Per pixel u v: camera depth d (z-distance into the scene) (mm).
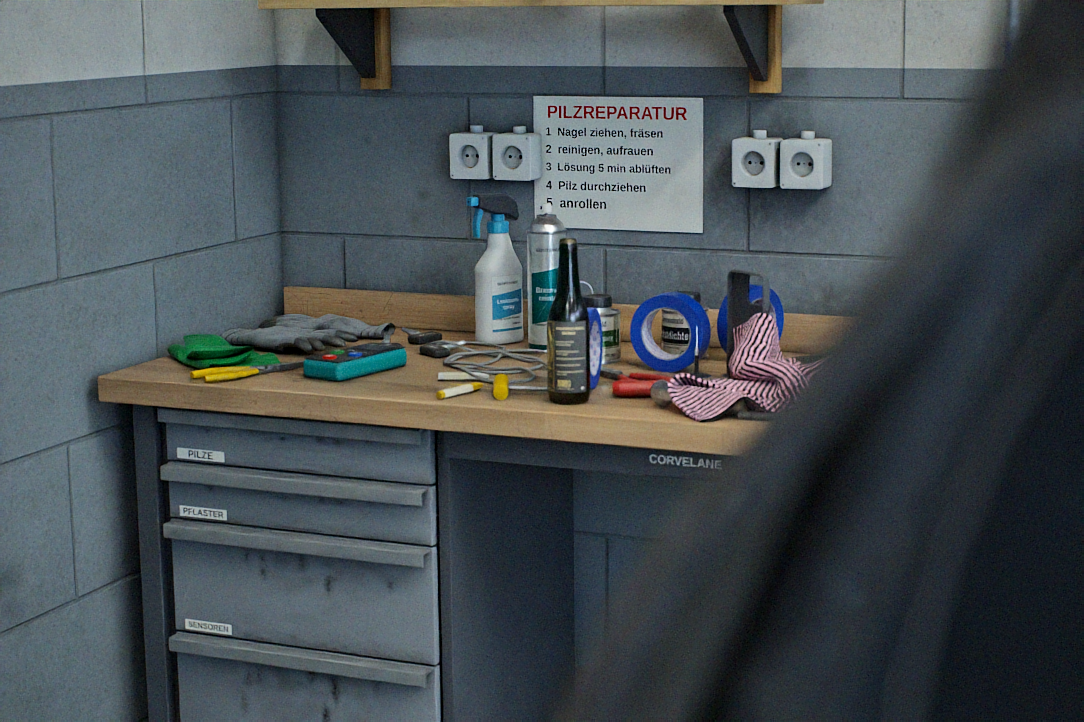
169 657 3181
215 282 3421
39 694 3039
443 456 2928
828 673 414
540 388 2899
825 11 3146
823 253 3214
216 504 3081
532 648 3252
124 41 3137
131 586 3246
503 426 2809
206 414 3029
